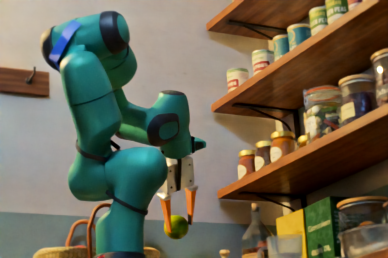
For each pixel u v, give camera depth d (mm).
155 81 3183
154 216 3036
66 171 2941
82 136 2155
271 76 2899
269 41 3444
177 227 2675
